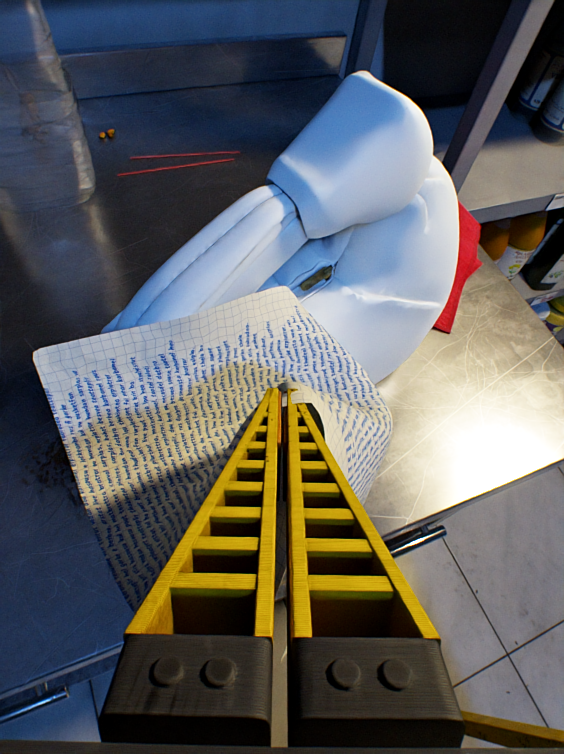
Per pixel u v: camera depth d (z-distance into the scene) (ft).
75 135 1.991
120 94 2.183
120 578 0.729
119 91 2.169
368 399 0.936
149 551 0.759
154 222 1.760
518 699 3.453
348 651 0.231
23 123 1.870
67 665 1.009
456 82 2.927
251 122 2.181
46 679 1.045
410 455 1.364
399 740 0.208
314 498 0.362
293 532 0.313
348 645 0.234
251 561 0.303
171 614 0.274
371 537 0.310
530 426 1.461
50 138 1.963
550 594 3.885
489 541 4.072
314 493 0.360
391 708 0.206
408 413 1.439
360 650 0.231
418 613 0.252
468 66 2.860
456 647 3.600
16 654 1.007
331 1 2.257
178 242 1.718
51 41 1.968
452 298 1.693
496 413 1.474
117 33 2.036
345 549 0.300
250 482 0.369
